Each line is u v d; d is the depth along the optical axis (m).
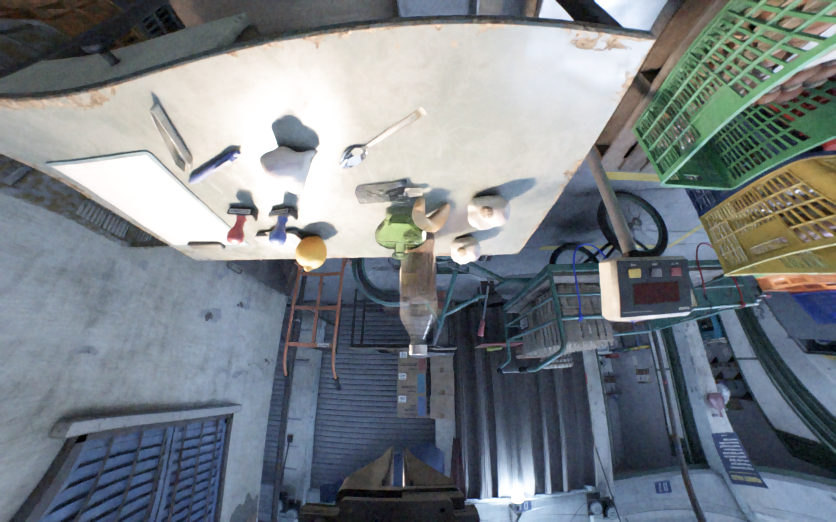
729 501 2.589
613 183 1.490
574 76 0.236
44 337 0.665
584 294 1.232
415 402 3.096
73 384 0.726
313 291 3.685
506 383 3.383
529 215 0.478
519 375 3.461
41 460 0.654
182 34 0.272
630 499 2.706
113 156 0.319
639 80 0.842
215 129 0.301
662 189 1.497
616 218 0.681
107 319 0.862
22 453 0.627
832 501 2.593
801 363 3.151
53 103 0.240
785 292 3.251
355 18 0.607
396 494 0.109
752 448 3.691
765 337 3.478
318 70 0.242
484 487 2.837
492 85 0.255
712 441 2.819
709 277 1.346
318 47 0.221
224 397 1.500
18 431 0.619
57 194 0.637
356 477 0.124
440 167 0.370
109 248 0.883
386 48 0.224
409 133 0.316
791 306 3.200
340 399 3.727
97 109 0.251
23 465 0.629
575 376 3.329
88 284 0.798
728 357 4.097
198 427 1.240
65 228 0.726
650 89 0.800
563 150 0.330
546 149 0.331
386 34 0.212
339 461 3.356
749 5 0.521
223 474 1.333
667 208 1.685
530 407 3.195
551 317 1.435
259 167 0.368
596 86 0.243
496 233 0.543
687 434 3.138
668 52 0.748
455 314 3.880
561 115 0.281
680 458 1.572
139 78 0.226
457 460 2.944
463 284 3.318
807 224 0.663
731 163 0.850
